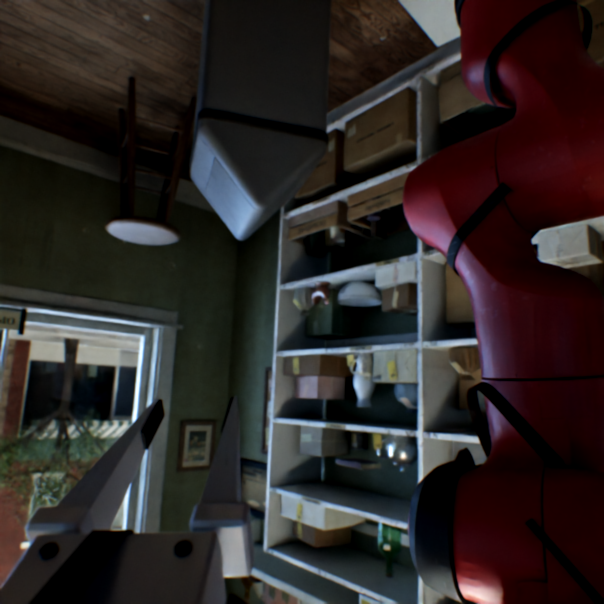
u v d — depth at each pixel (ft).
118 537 0.561
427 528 1.260
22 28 6.247
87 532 0.628
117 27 6.160
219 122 4.416
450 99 5.951
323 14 4.919
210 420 10.283
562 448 1.316
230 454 0.743
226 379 10.648
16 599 0.502
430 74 6.294
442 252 1.696
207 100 4.423
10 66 6.999
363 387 6.860
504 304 1.437
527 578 1.118
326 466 8.095
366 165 7.130
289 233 8.054
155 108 7.882
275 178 4.480
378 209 6.643
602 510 1.097
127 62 6.808
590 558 1.062
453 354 5.477
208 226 10.779
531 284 1.397
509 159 1.434
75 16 6.008
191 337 10.208
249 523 0.624
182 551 0.539
